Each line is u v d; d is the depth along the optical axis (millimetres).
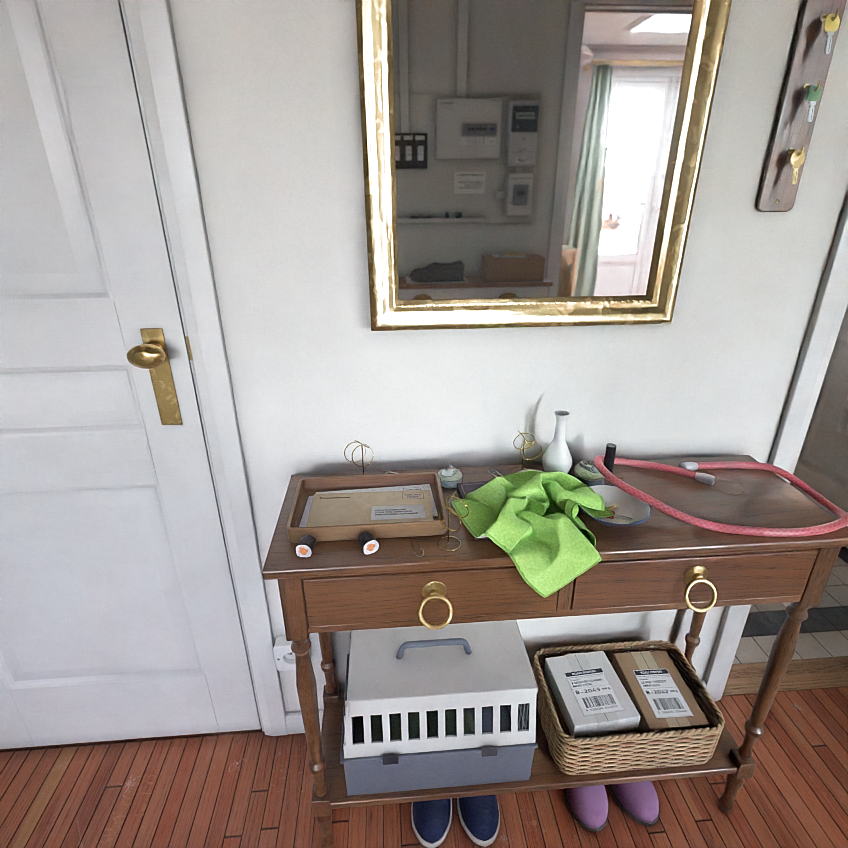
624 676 1250
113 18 780
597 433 1130
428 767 1080
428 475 1033
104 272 924
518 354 1043
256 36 802
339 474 1089
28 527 1118
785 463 1181
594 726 1121
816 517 940
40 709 1326
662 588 917
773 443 1176
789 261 1010
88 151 846
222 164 868
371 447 1100
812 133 920
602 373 1074
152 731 1389
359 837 1187
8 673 1280
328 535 876
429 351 1026
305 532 870
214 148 857
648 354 1065
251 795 1270
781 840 1178
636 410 1114
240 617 1254
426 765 1076
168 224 887
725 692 1521
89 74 805
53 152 848
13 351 964
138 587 1203
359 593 868
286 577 824
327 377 1031
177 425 1047
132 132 840
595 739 1096
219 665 1313
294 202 899
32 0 773
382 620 896
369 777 1080
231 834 1194
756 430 1158
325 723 1258
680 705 1177
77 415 1029
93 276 931
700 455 1173
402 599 881
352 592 866
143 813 1235
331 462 1107
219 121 843
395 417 1077
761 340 1072
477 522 901
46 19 774
